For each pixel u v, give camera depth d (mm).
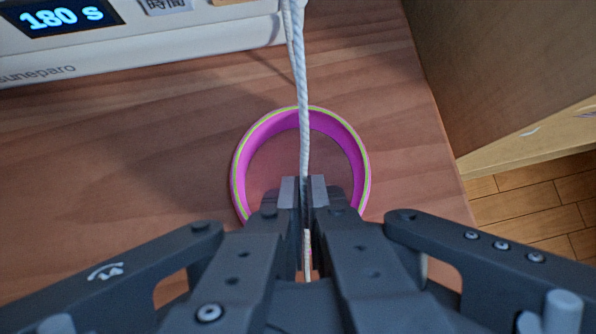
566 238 946
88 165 193
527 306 65
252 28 178
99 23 151
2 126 197
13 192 190
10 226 186
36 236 185
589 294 58
